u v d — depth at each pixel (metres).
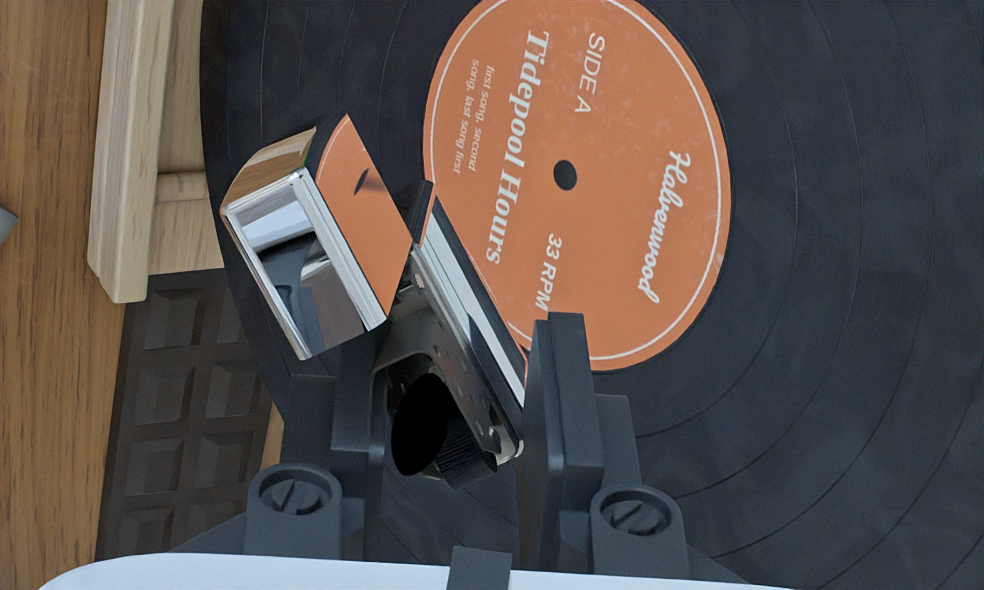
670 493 0.399
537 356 0.234
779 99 0.351
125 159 0.481
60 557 0.576
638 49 0.375
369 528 0.214
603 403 0.234
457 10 0.413
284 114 0.470
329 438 0.221
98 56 0.492
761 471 0.377
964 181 0.324
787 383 0.367
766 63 0.352
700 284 0.378
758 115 0.356
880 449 0.353
